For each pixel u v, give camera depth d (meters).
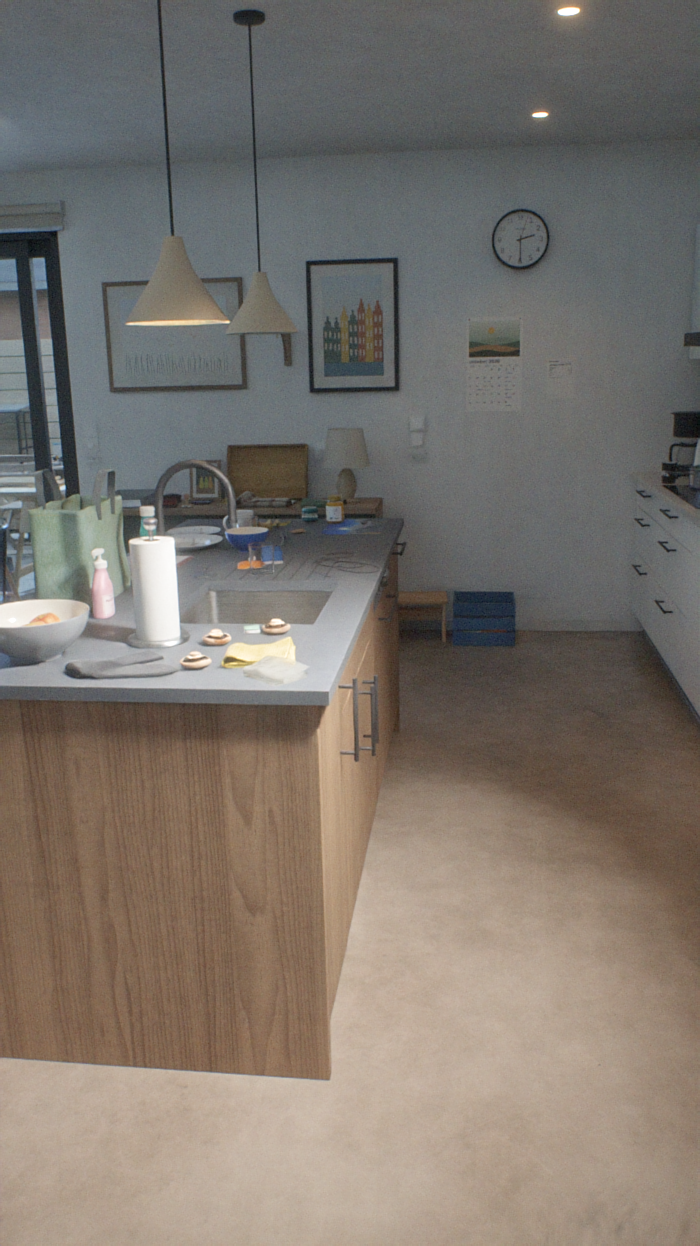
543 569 5.693
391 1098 2.131
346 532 3.740
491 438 5.541
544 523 5.626
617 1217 1.814
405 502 5.690
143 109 4.215
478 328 5.397
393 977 2.555
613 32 3.341
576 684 4.814
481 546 5.702
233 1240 1.786
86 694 2.008
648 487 4.970
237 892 2.094
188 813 2.060
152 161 5.296
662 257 5.197
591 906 2.863
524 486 5.586
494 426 5.522
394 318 5.419
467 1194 1.876
